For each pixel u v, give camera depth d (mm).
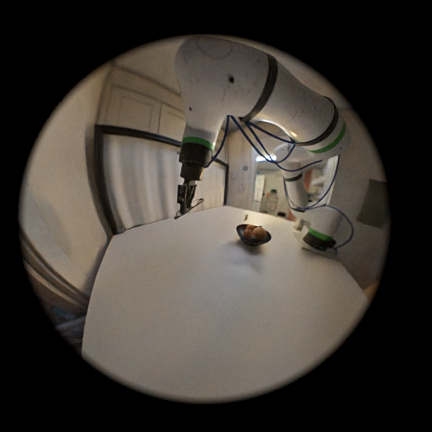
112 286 106
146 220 515
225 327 76
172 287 156
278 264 203
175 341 51
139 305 94
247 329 66
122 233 363
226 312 104
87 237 151
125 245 273
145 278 163
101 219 279
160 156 449
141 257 233
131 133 227
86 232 151
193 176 200
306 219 281
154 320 77
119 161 280
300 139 77
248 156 868
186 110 76
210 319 92
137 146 310
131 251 249
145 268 194
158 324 72
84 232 140
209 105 58
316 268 130
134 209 446
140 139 302
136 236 356
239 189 1123
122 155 278
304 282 112
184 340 55
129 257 218
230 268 221
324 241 173
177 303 120
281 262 207
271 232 432
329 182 281
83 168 127
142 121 290
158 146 409
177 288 155
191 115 85
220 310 109
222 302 126
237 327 73
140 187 425
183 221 595
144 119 290
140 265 199
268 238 302
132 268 180
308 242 248
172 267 218
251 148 782
